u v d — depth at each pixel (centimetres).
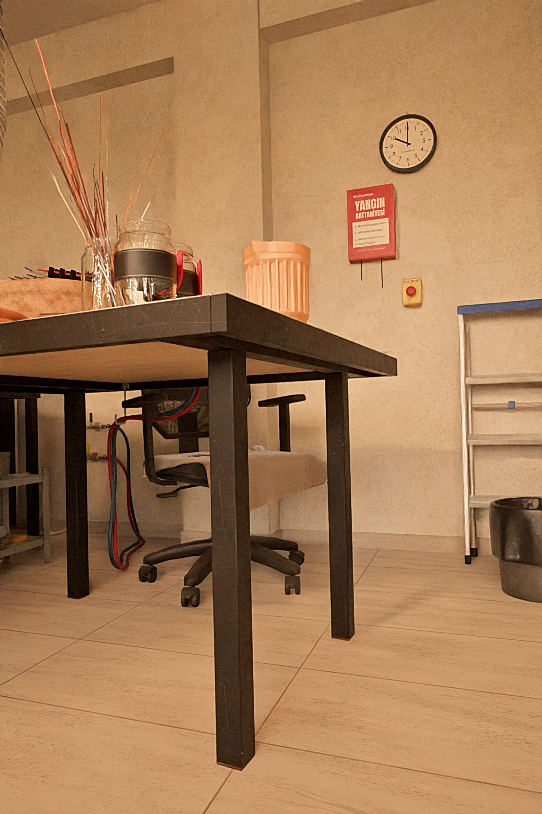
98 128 296.4
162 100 283.7
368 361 137.2
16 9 275.2
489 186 231.9
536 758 93.7
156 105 284.8
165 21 270.4
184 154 263.5
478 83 233.7
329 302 254.1
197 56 261.7
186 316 77.4
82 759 96.5
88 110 298.6
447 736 100.7
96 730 105.5
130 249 89.2
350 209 245.5
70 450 186.0
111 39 280.5
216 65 258.4
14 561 238.1
